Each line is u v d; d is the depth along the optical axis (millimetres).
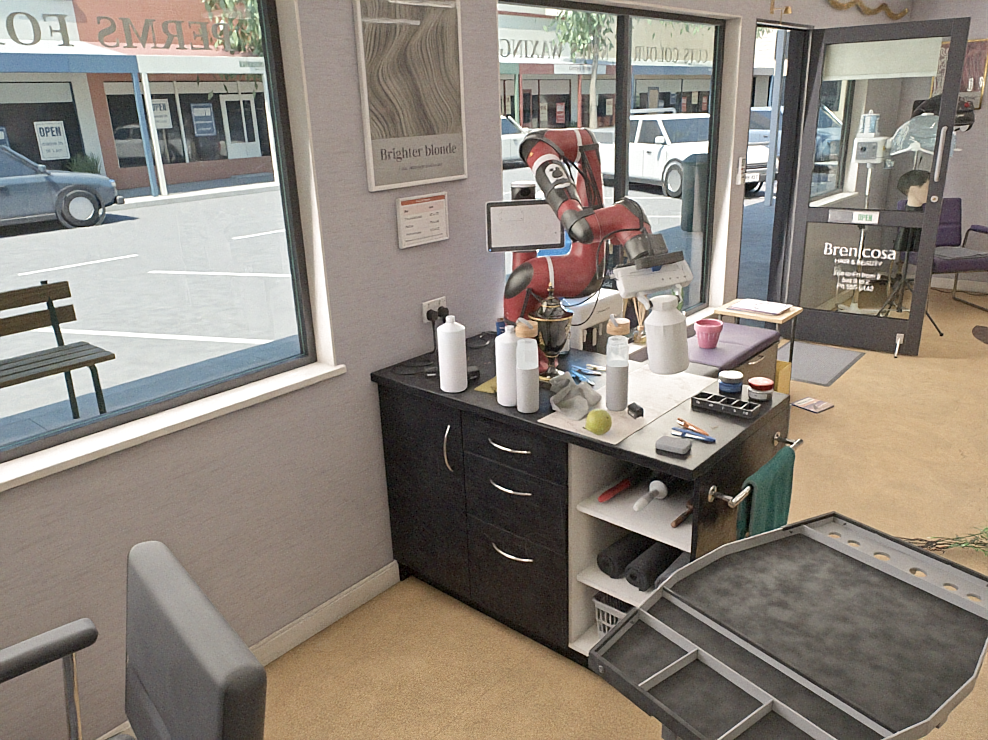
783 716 1260
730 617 1503
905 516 3192
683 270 1998
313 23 2171
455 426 2401
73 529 1931
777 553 1705
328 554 2602
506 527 2370
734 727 1218
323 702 2307
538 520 2266
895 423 4079
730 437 1996
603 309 2919
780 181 5308
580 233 2019
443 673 2407
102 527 1987
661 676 1344
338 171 2333
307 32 2162
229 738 1047
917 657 1379
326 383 2454
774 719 1255
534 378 2160
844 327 5262
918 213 4808
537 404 2195
